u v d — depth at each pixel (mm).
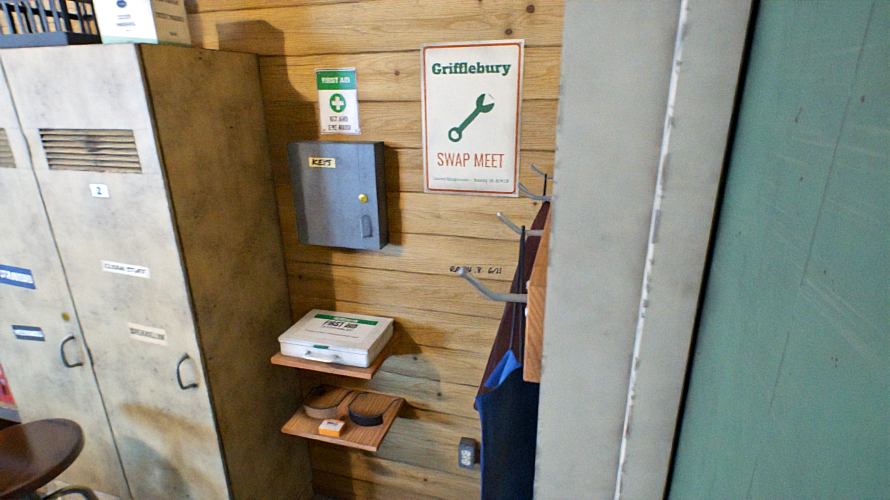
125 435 1586
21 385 1664
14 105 1257
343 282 1691
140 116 1151
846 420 133
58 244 1379
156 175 1195
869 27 137
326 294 1729
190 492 1586
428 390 1738
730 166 260
